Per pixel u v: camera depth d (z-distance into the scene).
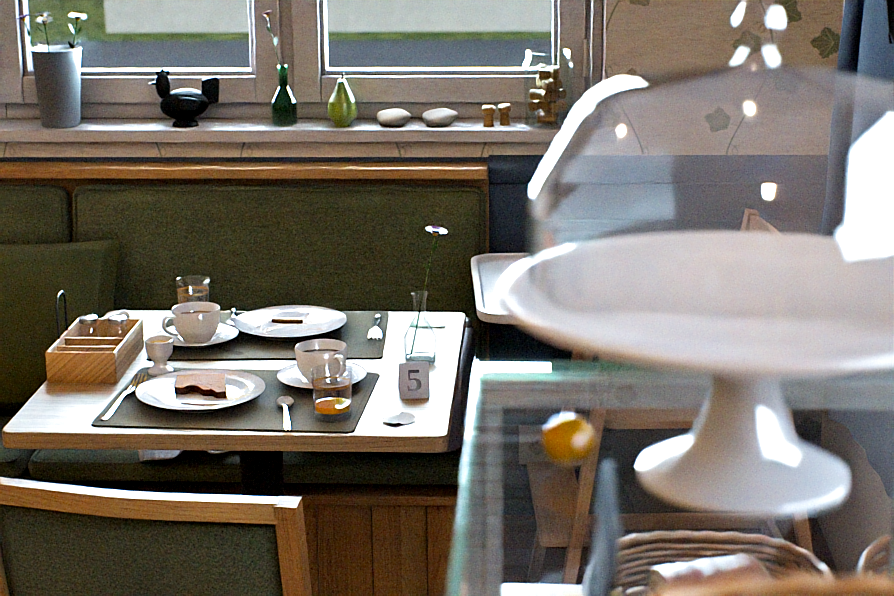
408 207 3.662
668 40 3.616
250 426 2.647
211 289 3.710
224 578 2.207
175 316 3.033
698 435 0.927
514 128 3.665
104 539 2.224
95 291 3.606
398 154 3.713
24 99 3.820
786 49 3.608
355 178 3.654
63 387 2.855
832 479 0.913
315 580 3.417
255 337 3.115
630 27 3.613
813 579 0.648
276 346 3.059
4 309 3.582
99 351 2.915
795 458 0.915
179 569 2.218
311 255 3.700
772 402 0.913
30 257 3.623
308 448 2.623
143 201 3.691
